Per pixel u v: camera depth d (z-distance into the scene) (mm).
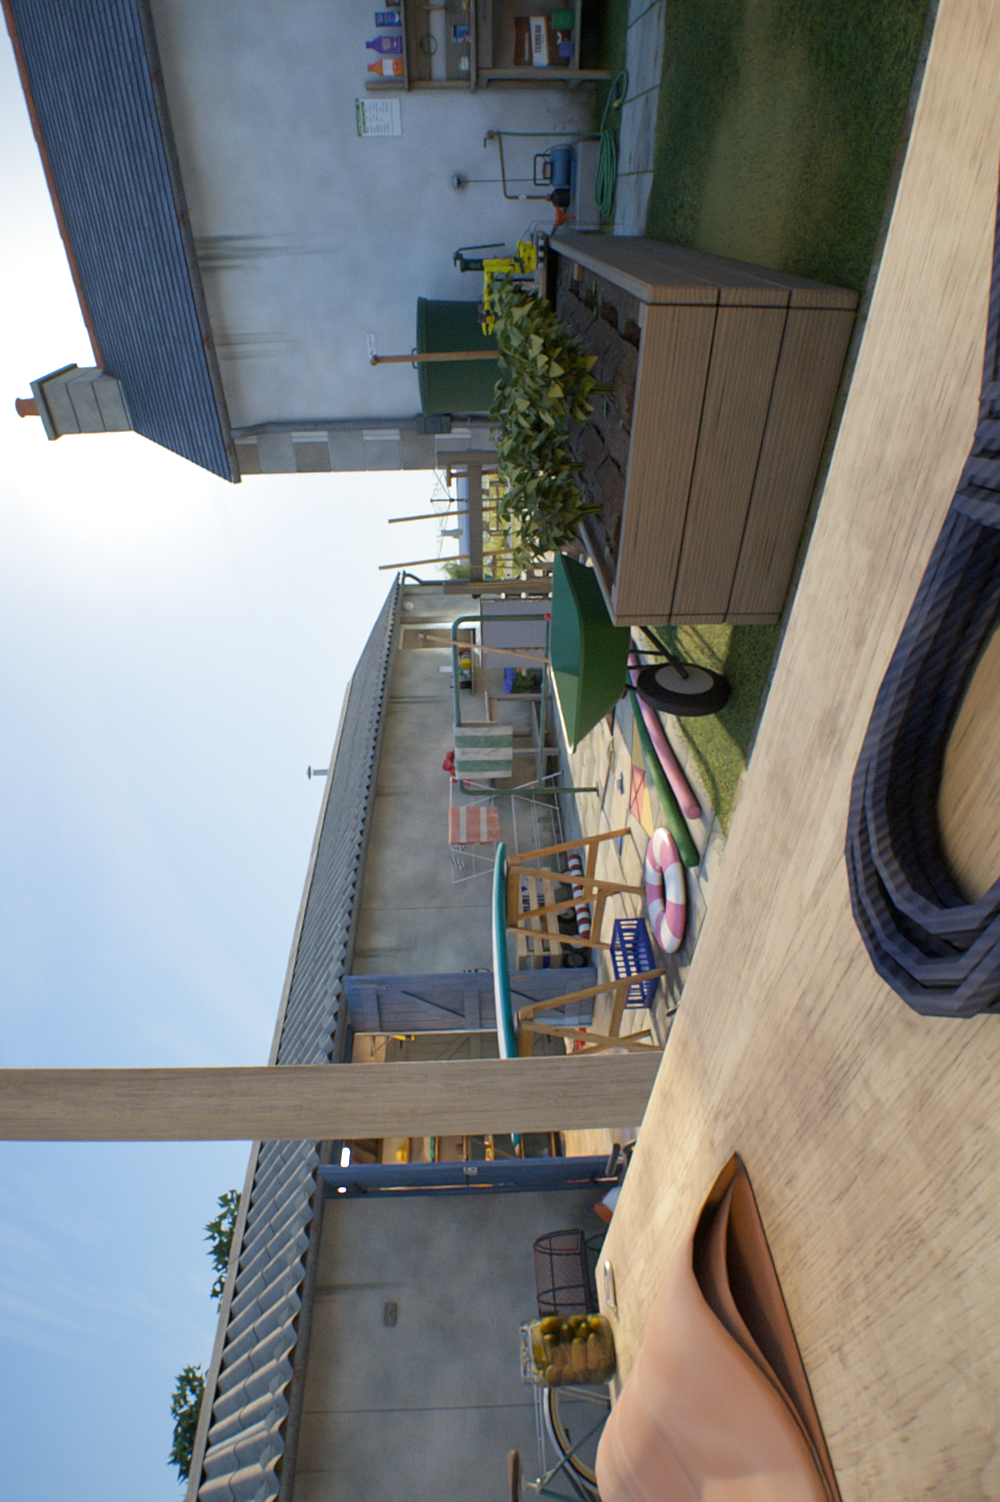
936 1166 282
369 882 7239
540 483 2115
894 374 299
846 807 356
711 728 2823
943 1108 279
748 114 2173
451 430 5938
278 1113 1502
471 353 3375
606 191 4177
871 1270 330
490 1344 4278
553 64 4285
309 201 4892
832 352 1695
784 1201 433
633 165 3683
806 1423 388
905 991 260
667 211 3122
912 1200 299
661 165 3171
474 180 4858
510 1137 9032
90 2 4435
